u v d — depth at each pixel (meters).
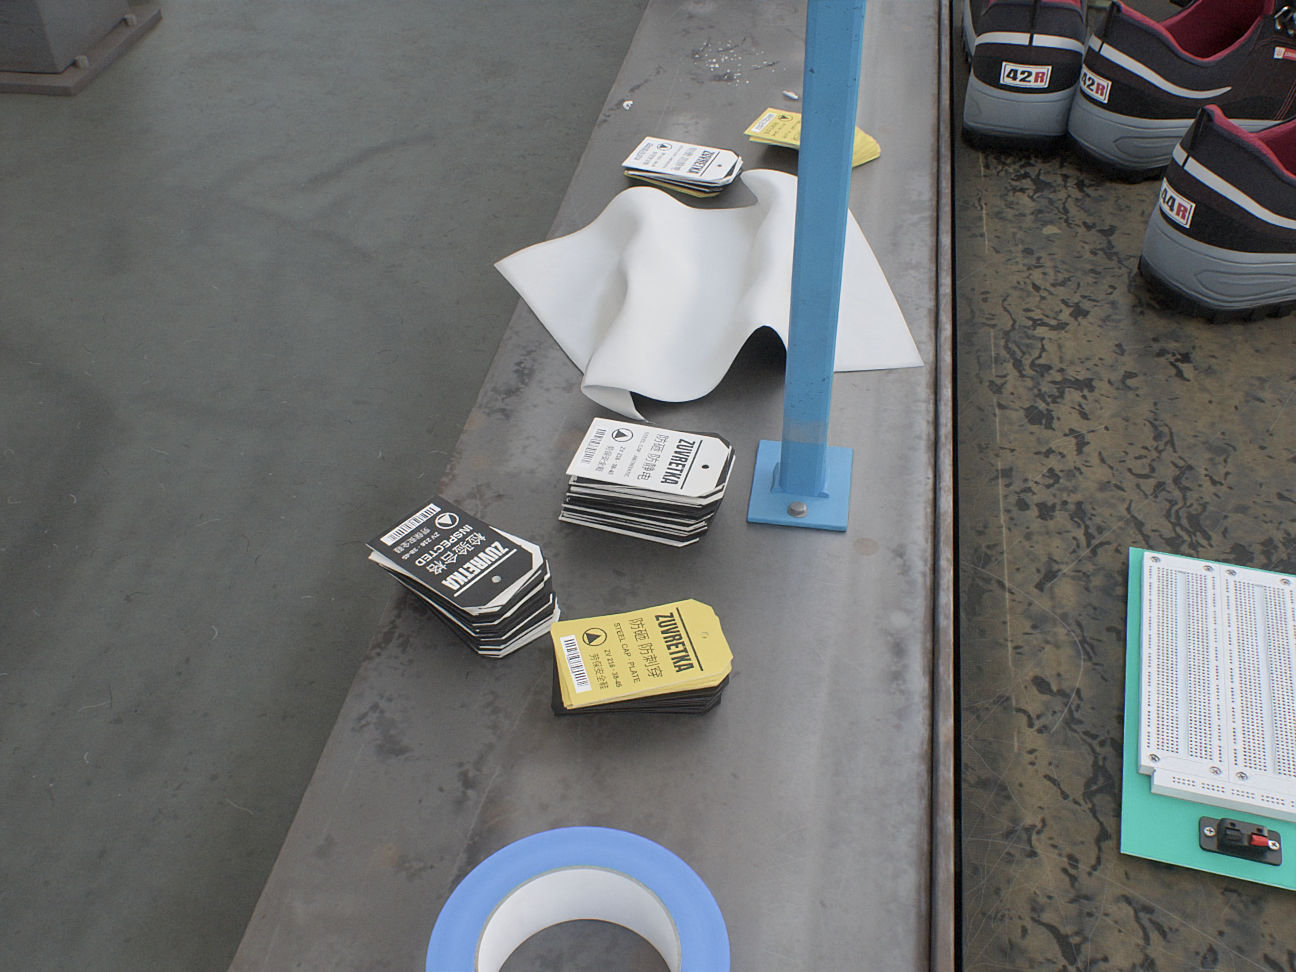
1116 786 0.609
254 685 1.645
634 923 0.554
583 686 0.622
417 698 0.656
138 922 1.400
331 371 2.140
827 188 0.630
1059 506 0.754
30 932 1.393
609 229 0.970
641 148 1.048
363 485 1.927
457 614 0.664
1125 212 1.000
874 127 1.112
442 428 2.023
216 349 2.192
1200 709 0.624
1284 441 0.794
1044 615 0.691
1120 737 0.631
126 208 2.554
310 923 0.564
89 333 2.234
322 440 2.007
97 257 2.419
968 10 1.218
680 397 0.829
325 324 2.241
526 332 0.894
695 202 1.022
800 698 0.652
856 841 0.590
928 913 0.563
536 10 3.260
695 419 0.820
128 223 2.510
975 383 0.842
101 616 1.738
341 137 2.762
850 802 0.606
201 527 1.865
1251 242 0.843
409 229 2.474
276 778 1.538
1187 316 0.895
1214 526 0.739
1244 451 0.787
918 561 0.722
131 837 1.480
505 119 2.811
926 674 0.662
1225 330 0.882
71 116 2.863
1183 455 0.786
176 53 3.105
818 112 0.606
